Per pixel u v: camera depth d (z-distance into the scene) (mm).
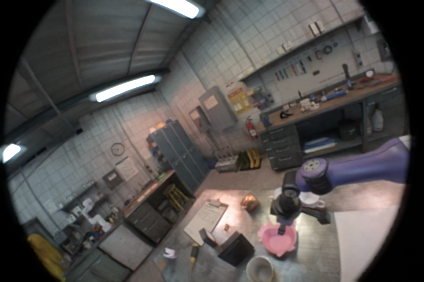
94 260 666
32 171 605
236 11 1158
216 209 654
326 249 161
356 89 602
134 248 1128
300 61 1100
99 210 1312
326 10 522
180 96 2778
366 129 583
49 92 577
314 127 1434
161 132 2333
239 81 1659
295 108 1296
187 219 696
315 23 673
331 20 560
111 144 1828
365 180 58
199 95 2458
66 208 903
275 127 1271
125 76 1600
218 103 2130
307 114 968
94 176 1438
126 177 1887
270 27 1083
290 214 164
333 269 102
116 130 1965
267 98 1714
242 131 2330
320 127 1366
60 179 964
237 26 1305
